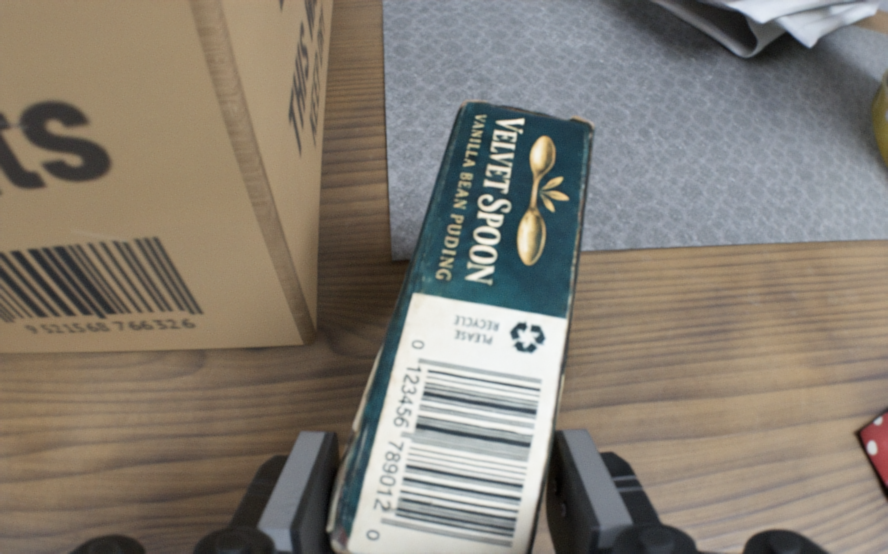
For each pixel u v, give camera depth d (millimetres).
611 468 107
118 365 201
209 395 198
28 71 93
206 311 181
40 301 166
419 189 243
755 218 244
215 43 99
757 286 228
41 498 173
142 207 134
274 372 203
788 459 191
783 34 324
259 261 160
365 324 214
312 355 207
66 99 102
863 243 242
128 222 138
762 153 265
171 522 174
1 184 118
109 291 165
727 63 300
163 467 184
